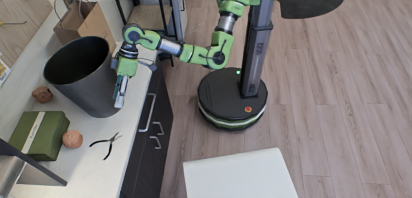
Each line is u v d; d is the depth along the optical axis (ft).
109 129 3.595
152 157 4.765
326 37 8.906
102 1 5.830
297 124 6.848
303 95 7.420
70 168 3.264
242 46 8.682
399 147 6.424
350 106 7.174
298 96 7.400
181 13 8.087
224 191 3.017
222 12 3.244
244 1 3.192
